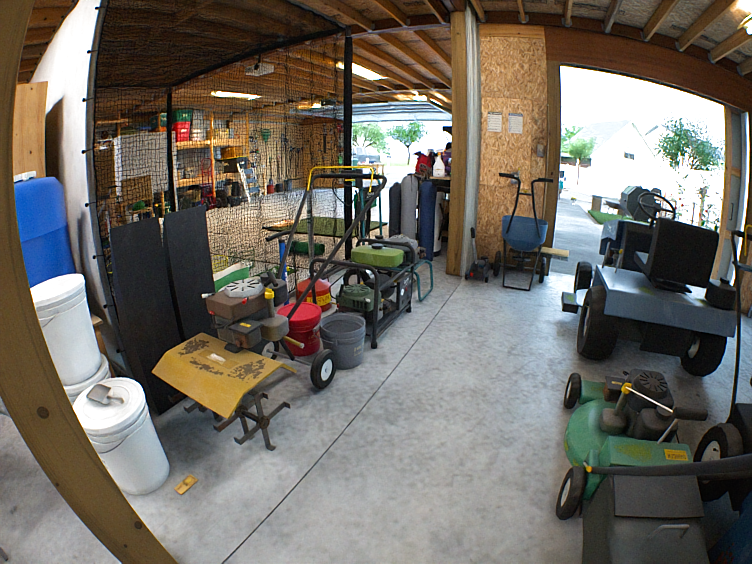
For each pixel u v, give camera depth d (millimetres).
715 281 1300
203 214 1536
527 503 1023
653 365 1748
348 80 2911
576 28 2357
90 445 487
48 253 1074
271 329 1389
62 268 1175
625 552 509
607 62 2369
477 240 3603
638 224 2043
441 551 879
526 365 1888
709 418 1183
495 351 2048
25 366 365
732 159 2123
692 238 1292
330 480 1176
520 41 2690
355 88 7028
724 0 743
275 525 962
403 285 2356
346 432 1430
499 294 2908
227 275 1882
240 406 1310
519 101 2927
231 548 845
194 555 785
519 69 2812
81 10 982
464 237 3227
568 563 747
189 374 1215
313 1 2599
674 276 1415
